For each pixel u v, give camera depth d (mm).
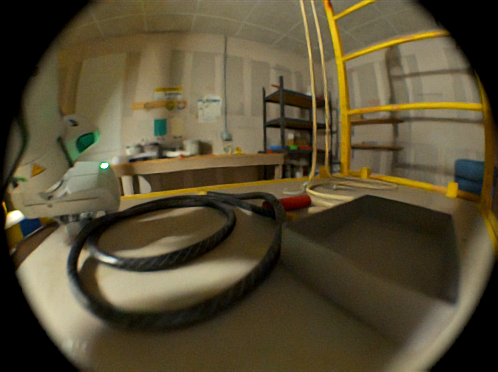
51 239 146
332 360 58
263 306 107
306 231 170
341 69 684
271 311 102
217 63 1772
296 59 2223
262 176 2227
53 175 98
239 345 75
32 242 116
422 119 1240
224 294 102
